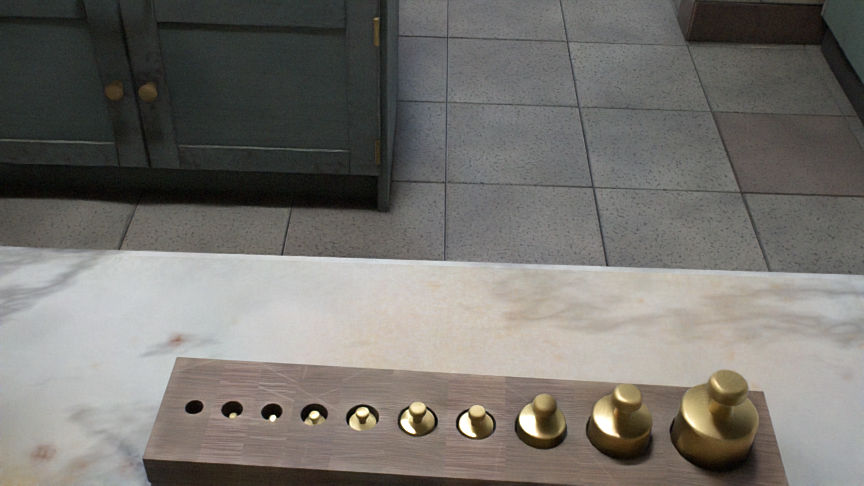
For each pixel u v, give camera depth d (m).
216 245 1.798
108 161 1.791
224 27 1.613
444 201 1.924
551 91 2.241
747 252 1.828
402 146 2.057
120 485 0.384
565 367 0.439
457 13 2.517
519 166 2.015
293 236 1.824
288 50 1.639
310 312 0.461
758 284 0.485
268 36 1.622
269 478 0.372
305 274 0.481
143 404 0.416
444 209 1.905
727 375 0.363
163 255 0.488
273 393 0.394
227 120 1.733
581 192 1.954
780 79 2.313
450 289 0.475
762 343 0.454
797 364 0.444
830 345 0.454
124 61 1.652
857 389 0.434
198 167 1.796
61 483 0.384
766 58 2.387
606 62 2.349
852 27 2.194
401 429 0.385
